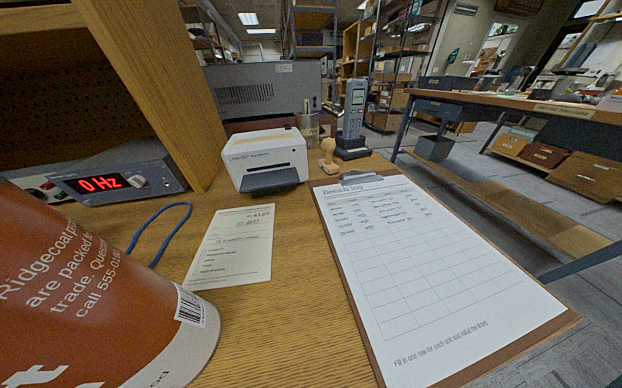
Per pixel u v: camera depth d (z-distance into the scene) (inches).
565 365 21.29
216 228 8.96
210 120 14.41
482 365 4.21
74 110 13.00
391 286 6.14
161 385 3.30
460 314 5.23
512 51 130.94
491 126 145.11
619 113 18.00
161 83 8.48
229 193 11.86
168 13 9.58
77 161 11.50
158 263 7.31
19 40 5.60
